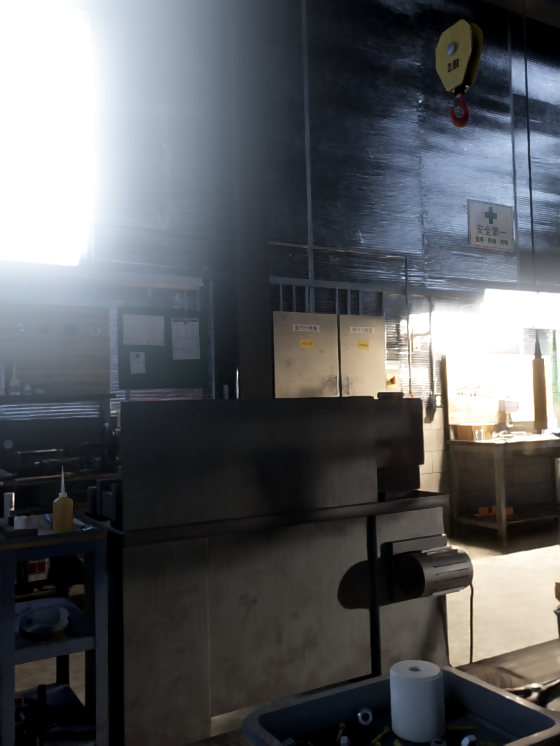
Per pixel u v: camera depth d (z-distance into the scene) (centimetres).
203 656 251.9
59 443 466.6
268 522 263.7
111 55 500.8
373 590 294.5
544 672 103.2
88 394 453.9
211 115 538.2
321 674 279.7
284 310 561.0
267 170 560.6
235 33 509.9
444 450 638.3
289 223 568.2
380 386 579.7
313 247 571.9
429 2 660.7
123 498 237.6
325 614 282.3
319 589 281.6
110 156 495.9
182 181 522.7
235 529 256.6
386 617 294.0
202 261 527.1
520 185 710.3
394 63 634.7
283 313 536.4
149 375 498.9
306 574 278.9
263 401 267.0
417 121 644.9
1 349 440.4
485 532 652.4
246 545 266.3
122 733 236.4
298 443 273.8
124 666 237.5
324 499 278.4
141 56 512.2
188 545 251.4
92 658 268.4
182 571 249.7
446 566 286.2
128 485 238.7
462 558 292.3
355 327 570.2
